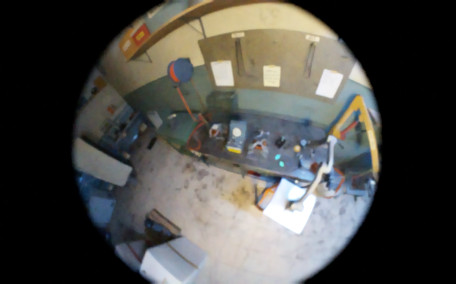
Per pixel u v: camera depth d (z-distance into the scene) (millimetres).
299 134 960
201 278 809
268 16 332
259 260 906
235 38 548
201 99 1350
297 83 689
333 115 734
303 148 870
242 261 943
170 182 1893
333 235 743
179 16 289
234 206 1463
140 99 1830
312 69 518
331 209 991
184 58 750
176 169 2032
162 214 1539
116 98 1872
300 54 472
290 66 594
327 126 884
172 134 1292
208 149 1095
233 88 1036
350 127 558
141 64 939
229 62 762
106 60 805
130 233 1299
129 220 1489
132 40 426
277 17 316
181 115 1484
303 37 355
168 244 873
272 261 850
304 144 875
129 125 2199
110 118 1860
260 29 431
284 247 934
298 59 513
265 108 1118
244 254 1007
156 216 1418
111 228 1333
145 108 2159
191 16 352
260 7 289
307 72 561
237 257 995
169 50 743
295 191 704
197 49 712
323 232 848
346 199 950
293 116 1035
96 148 1176
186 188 1769
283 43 462
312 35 309
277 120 1117
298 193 688
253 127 1130
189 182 1824
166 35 579
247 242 1112
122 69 1037
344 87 460
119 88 1621
